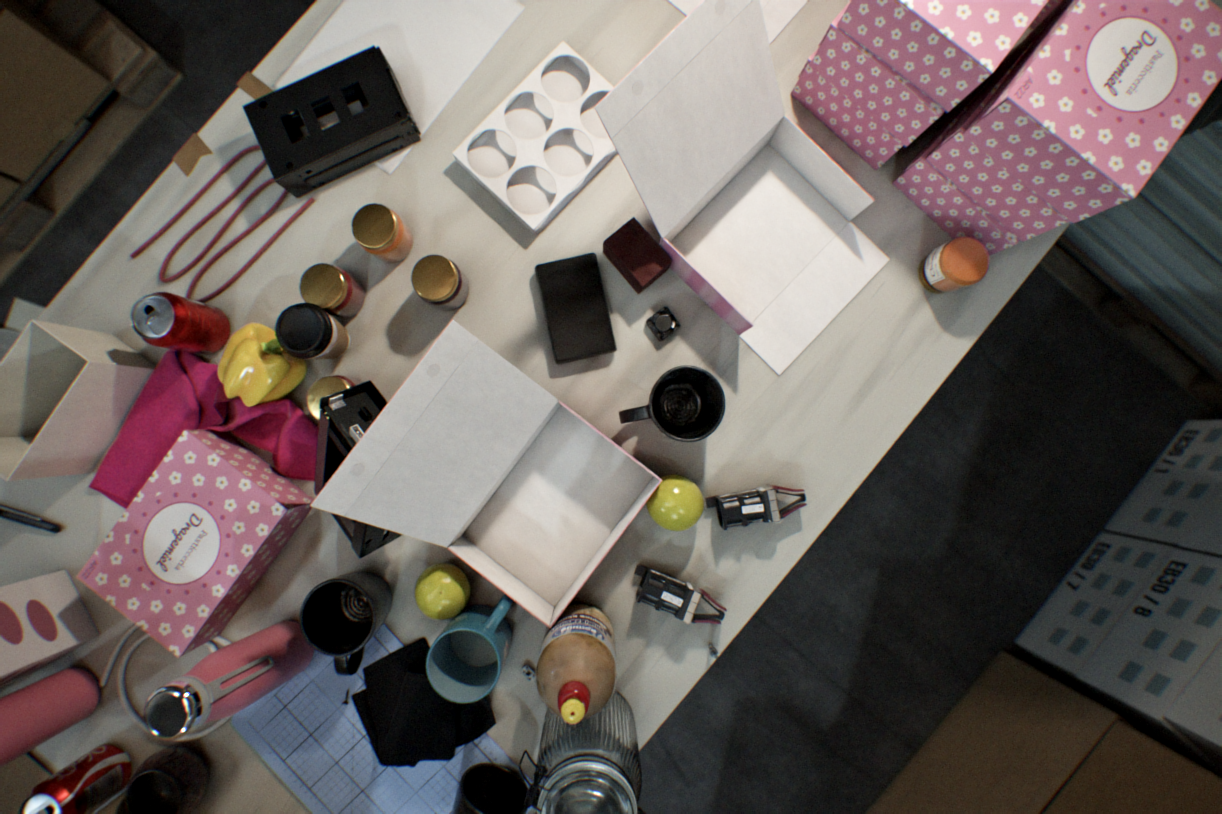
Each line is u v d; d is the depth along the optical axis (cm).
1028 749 139.4
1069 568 168.6
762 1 83.2
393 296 81.8
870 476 169.2
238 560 72.6
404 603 80.4
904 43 62.8
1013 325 170.9
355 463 58.4
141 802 76.0
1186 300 145.6
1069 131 58.6
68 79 147.3
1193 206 126.3
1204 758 122.1
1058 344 170.8
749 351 81.8
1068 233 156.5
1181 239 134.3
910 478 169.3
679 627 80.5
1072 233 155.5
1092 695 151.6
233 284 81.7
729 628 80.5
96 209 170.6
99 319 81.5
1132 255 147.6
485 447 69.2
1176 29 59.0
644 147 65.0
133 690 79.8
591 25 83.2
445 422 63.5
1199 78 58.9
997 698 156.6
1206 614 128.6
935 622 167.9
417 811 79.2
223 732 79.7
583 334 79.4
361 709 79.5
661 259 77.2
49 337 72.8
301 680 79.7
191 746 79.6
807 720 166.8
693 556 80.8
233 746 79.6
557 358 79.3
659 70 60.7
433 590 73.6
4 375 70.4
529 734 79.9
